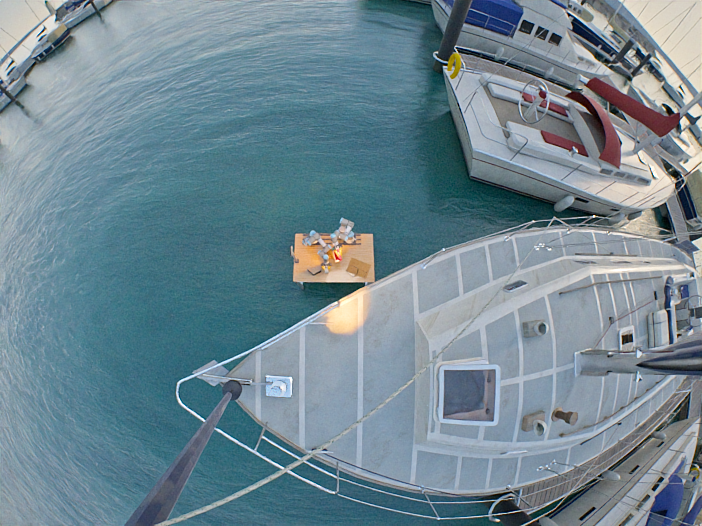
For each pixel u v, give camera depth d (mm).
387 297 2815
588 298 2328
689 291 2319
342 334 2689
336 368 2585
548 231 3123
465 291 2858
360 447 2338
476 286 2879
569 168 3612
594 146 3457
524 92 3910
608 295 2321
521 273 2946
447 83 4350
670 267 2456
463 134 4206
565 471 2044
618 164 3231
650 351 1166
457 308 2697
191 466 774
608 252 3023
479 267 2948
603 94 2495
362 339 2681
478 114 3808
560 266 2807
